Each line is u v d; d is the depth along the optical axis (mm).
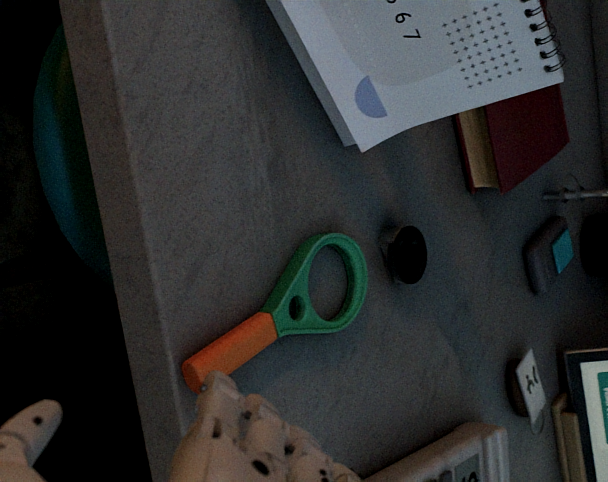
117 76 345
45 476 653
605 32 781
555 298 712
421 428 533
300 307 427
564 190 677
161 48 363
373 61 412
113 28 342
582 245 755
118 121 350
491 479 537
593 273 766
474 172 578
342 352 466
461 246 579
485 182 574
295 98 436
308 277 443
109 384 896
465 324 582
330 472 261
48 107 578
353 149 477
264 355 414
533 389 639
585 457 711
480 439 539
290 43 431
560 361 719
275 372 420
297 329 417
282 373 425
